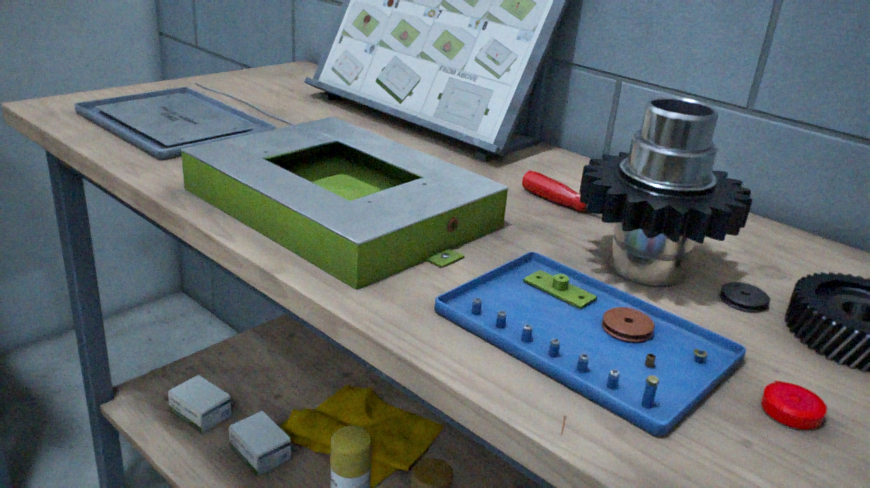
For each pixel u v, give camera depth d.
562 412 0.641
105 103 1.258
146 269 2.302
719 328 0.784
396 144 1.048
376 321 0.744
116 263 2.220
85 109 1.198
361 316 0.750
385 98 1.301
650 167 0.800
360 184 1.047
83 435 1.811
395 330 0.733
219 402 1.454
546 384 0.674
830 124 0.973
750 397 0.681
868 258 0.967
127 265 2.249
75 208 1.313
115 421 1.458
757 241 0.987
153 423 1.460
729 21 1.023
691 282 0.870
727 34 1.029
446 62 1.238
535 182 1.053
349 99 1.335
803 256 0.957
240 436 1.373
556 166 1.182
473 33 1.217
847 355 0.733
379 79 1.317
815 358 0.748
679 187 0.795
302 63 1.635
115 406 1.495
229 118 1.225
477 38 1.211
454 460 1.432
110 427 1.531
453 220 0.876
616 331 0.741
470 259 0.878
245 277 0.856
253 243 0.871
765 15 0.990
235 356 1.671
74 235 1.330
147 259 2.292
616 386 0.670
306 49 1.653
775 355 0.747
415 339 0.721
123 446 1.788
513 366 0.695
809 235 1.018
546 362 0.679
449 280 0.829
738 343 0.731
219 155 0.958
